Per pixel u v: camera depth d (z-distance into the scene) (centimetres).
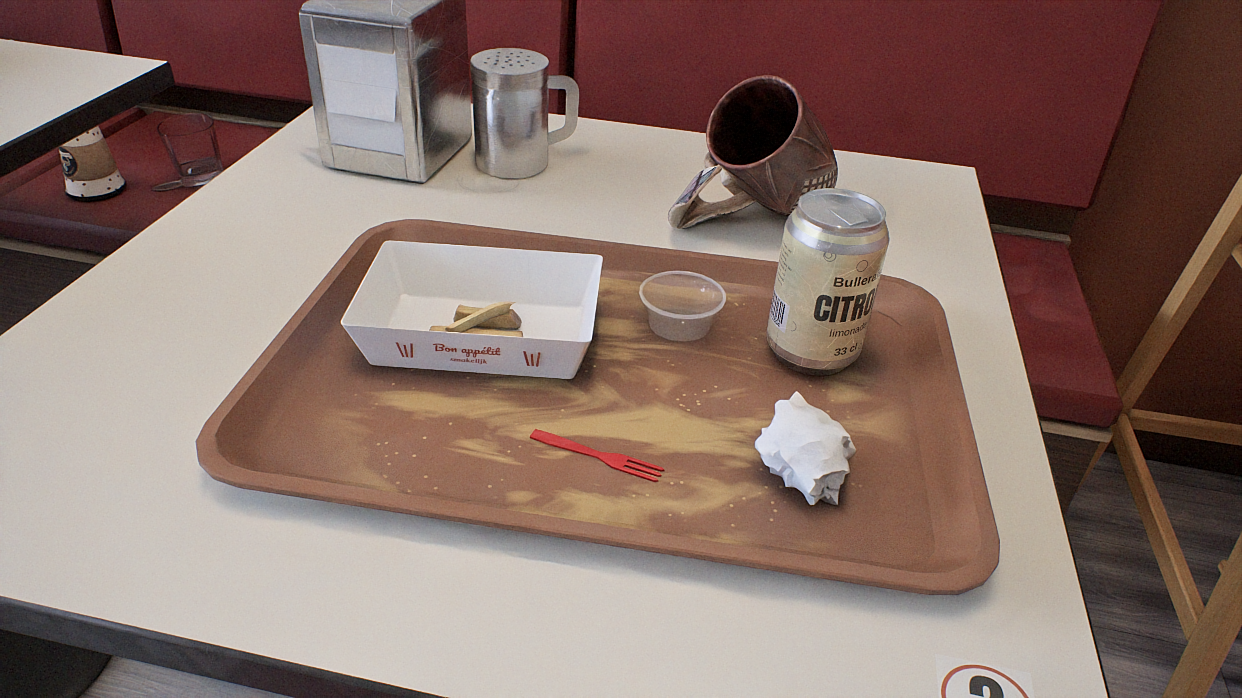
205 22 148.2
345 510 50.4
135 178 142.6
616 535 47.1
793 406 52.5
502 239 72.3
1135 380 141.4
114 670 124.8
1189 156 138.4
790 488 53.0
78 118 94.2
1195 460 167.8
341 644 43.4
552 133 87.7
